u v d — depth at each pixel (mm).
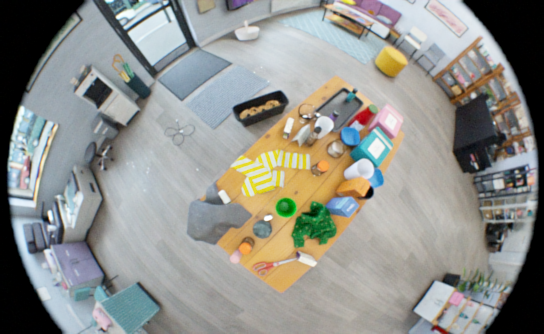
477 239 1415
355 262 1397
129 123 1576
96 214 1357
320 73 1740
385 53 1486
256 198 715
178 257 1356
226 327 1228
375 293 1328
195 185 1479
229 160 1525
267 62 1747
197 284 1316
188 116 1594
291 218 706
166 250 1360
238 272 1360
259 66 1730
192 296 1285
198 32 1513
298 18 2023
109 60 804
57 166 808
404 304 1275
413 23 1244
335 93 785
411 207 1501
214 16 1400
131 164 1490
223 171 1507
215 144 1547
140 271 1289
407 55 2054
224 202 684
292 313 1291
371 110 579
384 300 1305
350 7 1763
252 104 1494
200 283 1320
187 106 1604
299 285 1352
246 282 1345
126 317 667
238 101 1626
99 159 1380
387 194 1517
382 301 1303
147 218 1404
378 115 742
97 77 740
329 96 813
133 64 1166
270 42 1833
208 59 1747
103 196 1406
